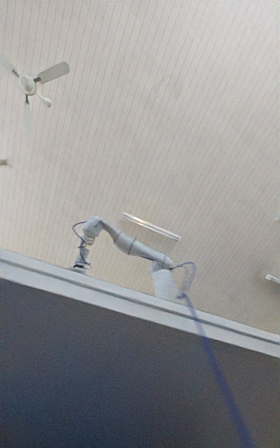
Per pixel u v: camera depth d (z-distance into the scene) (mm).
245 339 377
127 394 492
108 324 380
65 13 1660
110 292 344
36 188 2325
